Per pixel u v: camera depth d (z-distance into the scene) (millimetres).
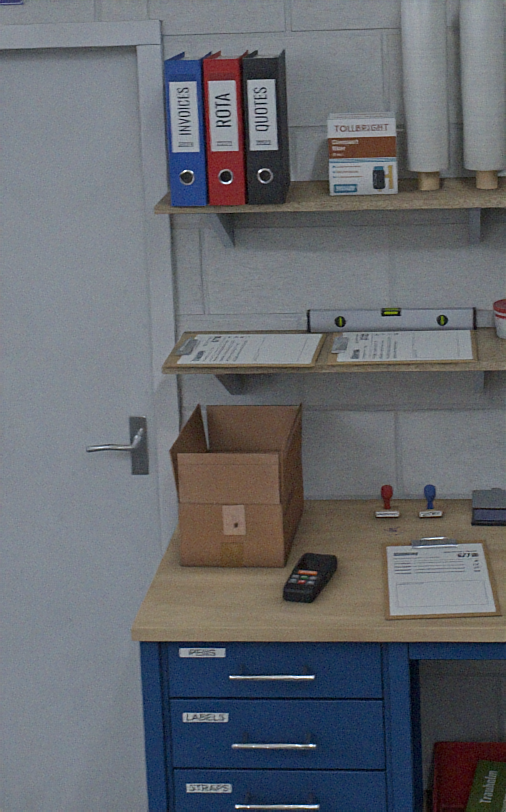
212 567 2906
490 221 3153
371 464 3225
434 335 3097
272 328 3209
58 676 3415
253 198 2903
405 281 3177
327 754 2696
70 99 3268
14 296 3326
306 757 2700
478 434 3201
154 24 3143
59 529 3377
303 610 2709
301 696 2688
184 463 2890
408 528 3061
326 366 2939
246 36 3150
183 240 3203
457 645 2650
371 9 3120
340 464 3231
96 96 3263
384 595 2752
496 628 2616
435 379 3195
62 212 3297
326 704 2686
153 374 3321
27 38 3166
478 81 2939
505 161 2972
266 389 3225
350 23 3126
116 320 3314
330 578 2838
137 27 3146
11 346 3339
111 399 3335
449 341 3049
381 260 3175
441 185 3043
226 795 2719
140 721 3412
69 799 3446
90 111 3268
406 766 2677
